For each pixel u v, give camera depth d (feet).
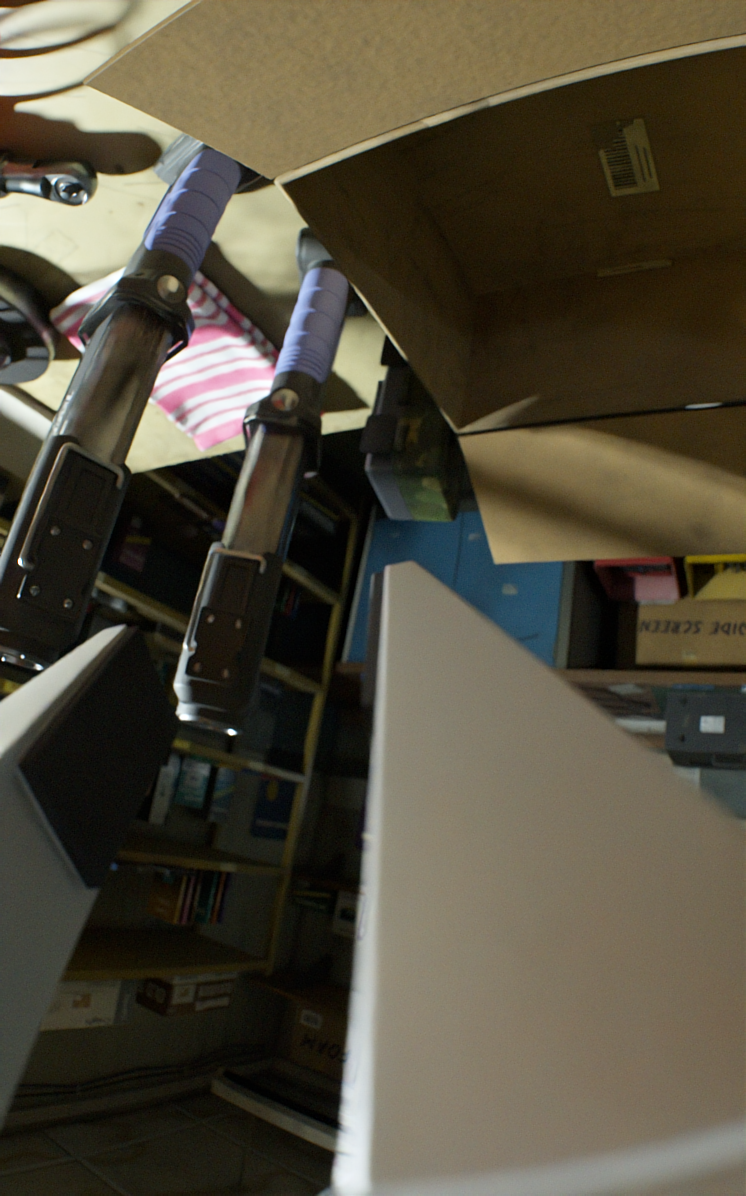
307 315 1.303
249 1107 5.705
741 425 1.127
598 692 7.098
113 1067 6.528
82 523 0.826
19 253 1.615
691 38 0.542
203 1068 7.766
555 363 1.334
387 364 1.623
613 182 1.145
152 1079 6.999
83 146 1.262
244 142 0.753
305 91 0.655
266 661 7.206
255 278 1.624
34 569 0.766
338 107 0.695
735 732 6.067
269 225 1.445
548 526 1.462
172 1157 5.784
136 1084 6.777
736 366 1.117
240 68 0.598
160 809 7.001
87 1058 6.243
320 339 1.293
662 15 0.511
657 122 0.994
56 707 0.220
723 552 1.307
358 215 1.053
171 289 0.948
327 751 10.535
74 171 1.242
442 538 8.441
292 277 1.602
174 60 0.567
